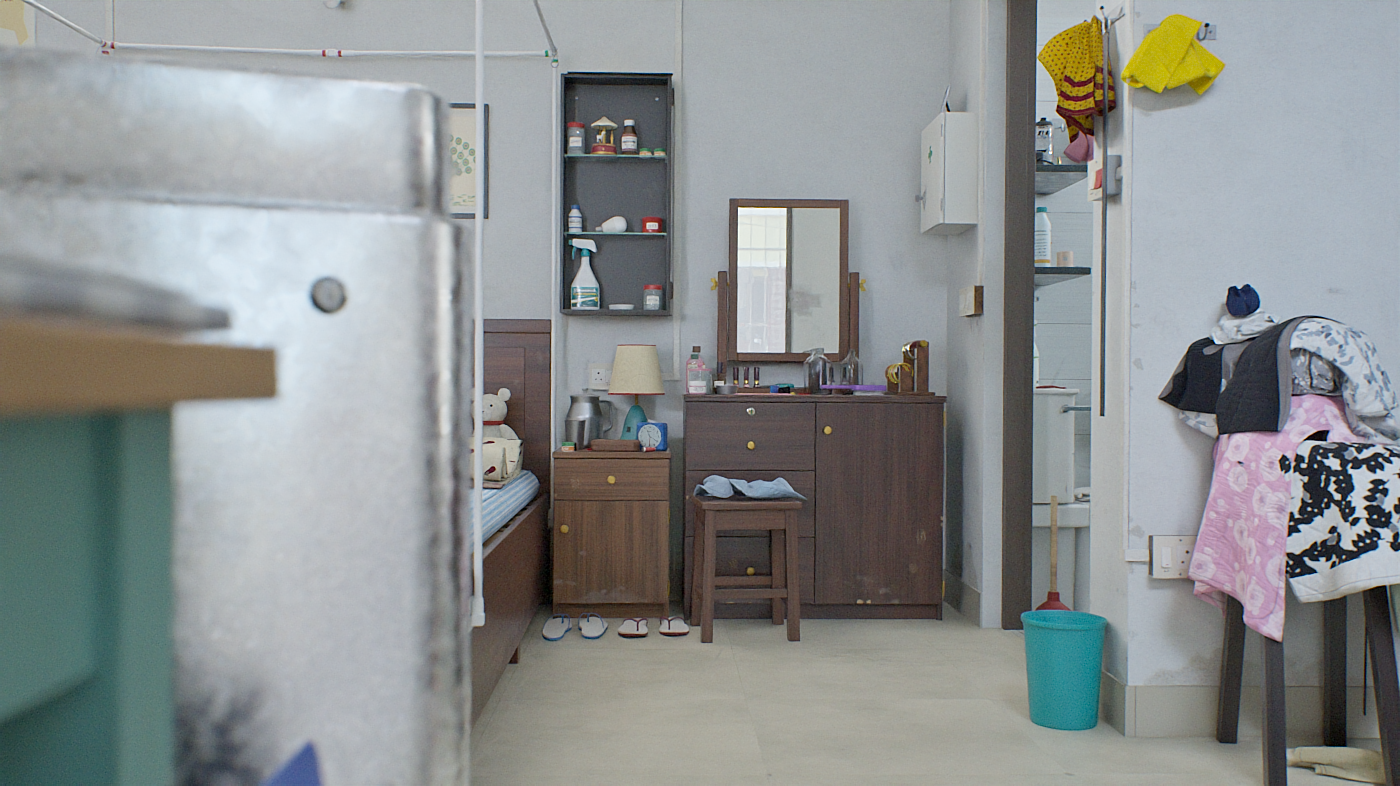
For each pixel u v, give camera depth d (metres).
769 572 4.139
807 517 4.142
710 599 3.786
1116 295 2.886
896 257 4.567
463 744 0.879
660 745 2.705
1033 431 4.138
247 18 4.478
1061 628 2.830
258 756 0.802
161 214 0.778
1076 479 4.589
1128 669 2.806
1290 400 2.534
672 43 4.531
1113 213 2.909
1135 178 2.797
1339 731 2.722
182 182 0.810
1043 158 4.199
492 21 4.508
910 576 4.156
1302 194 2.810
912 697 3.138
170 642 0.449
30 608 0.365
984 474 4.050
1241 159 2.804
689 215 4.539
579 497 4.135
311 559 0.813
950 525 4.502
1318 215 2.812
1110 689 2.890
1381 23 2.812
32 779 0.408
